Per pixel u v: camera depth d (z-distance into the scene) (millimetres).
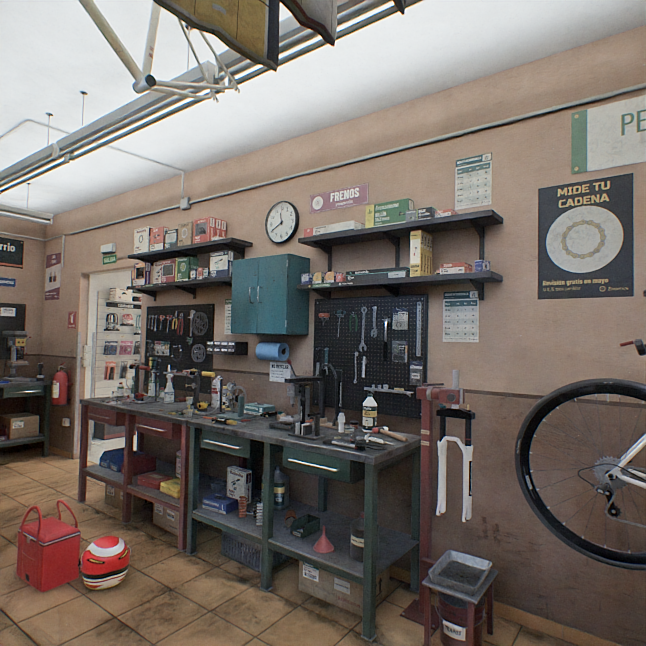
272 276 3202
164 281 4061
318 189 3308
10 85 2811
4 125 3355
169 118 3195
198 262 3932
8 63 2582
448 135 2704
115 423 3659
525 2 2039
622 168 2198
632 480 1559
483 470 2532
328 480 3154
